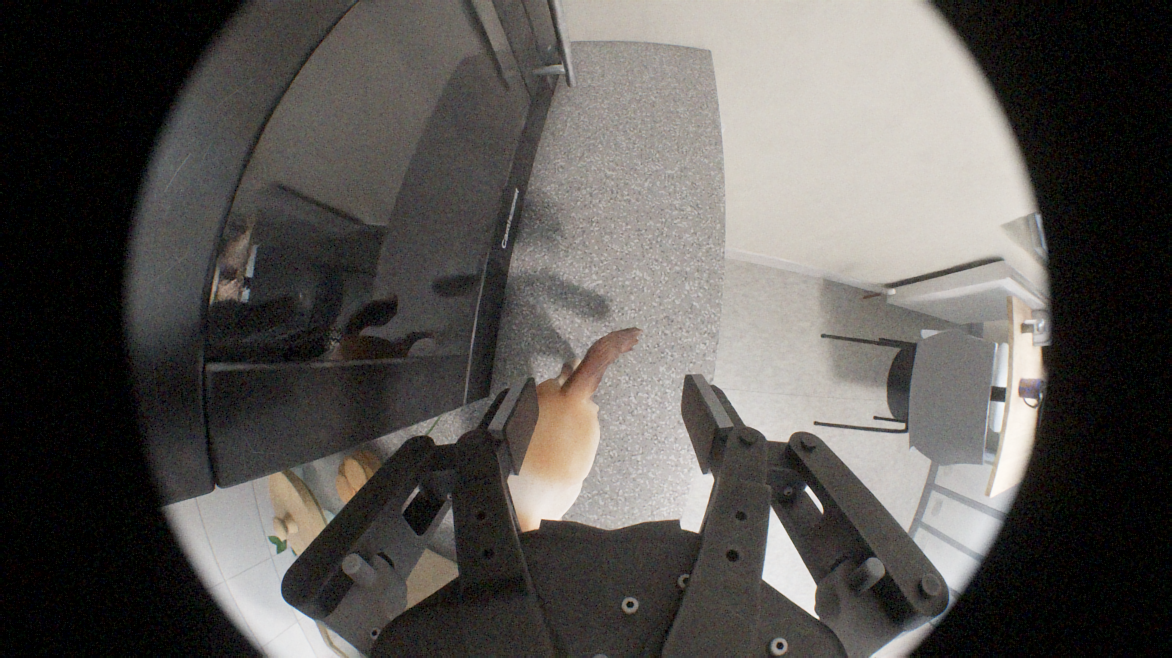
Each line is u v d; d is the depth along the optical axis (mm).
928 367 458
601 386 250
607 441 244
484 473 60
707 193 255
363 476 231
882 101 219
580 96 288
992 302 399
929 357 461
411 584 183
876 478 878
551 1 130
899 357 925
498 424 81
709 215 253
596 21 270
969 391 289
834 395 986
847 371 987
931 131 199
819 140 372
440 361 165
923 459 815
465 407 265
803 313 1052
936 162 242
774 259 1004
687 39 273
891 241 571
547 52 224
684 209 257
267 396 55
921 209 379
